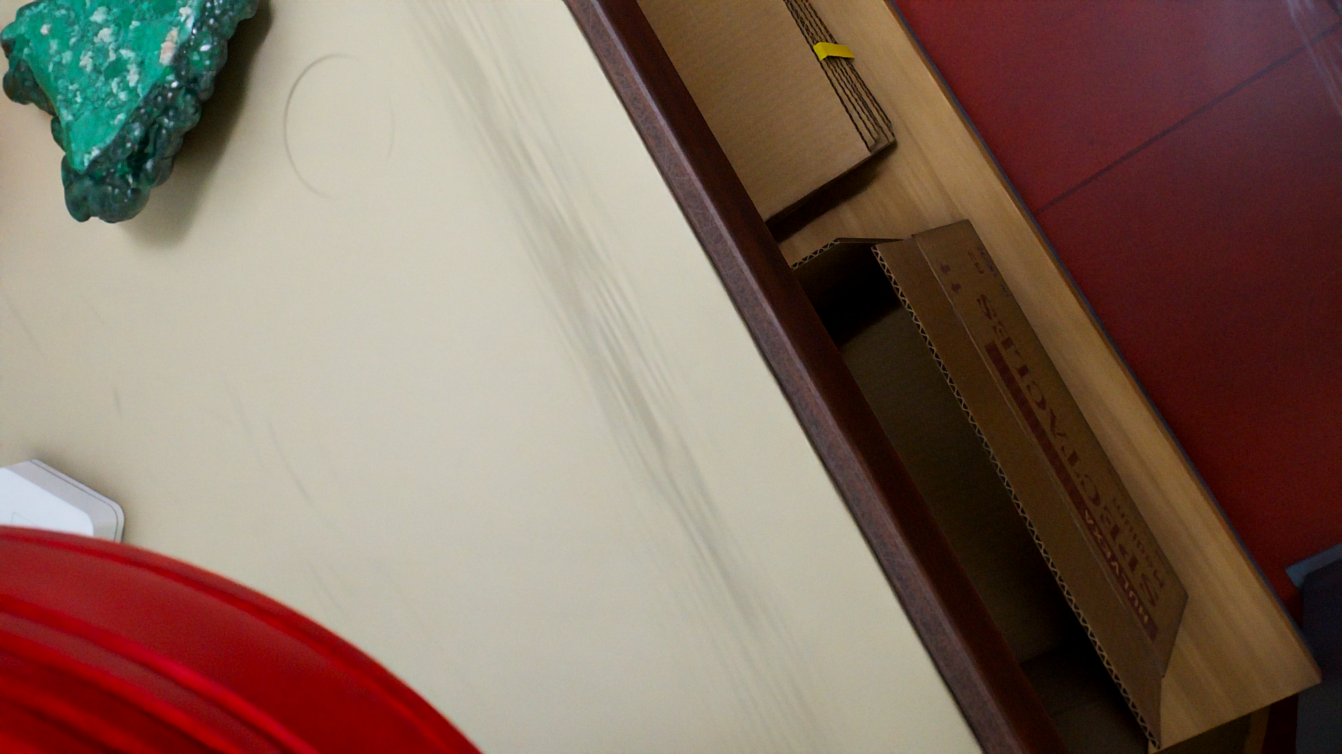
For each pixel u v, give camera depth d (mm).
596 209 416
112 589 53
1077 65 1146
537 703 419
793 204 933
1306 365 1052
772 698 381
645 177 408
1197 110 1098
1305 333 1053
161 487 503
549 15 427
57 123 501
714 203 398
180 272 503
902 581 364
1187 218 1099
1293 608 1050
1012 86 1173
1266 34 1076
